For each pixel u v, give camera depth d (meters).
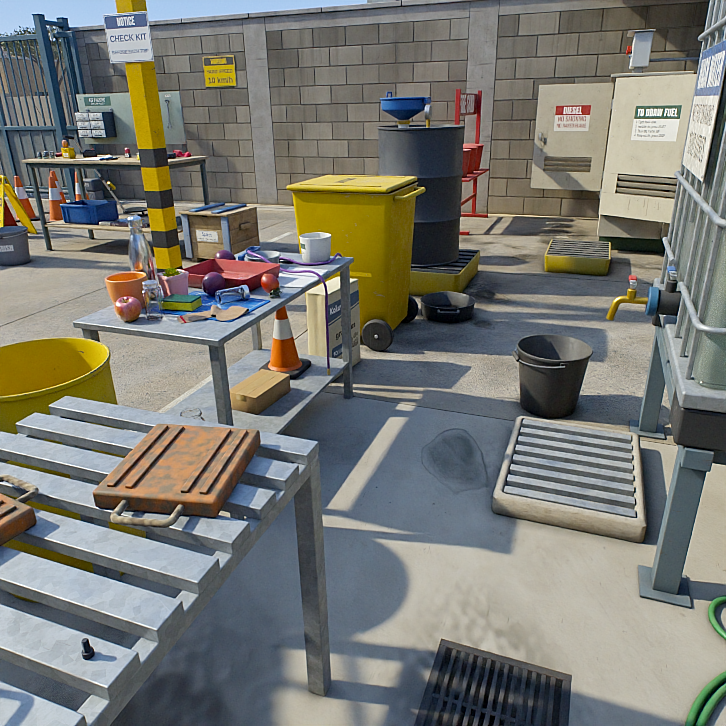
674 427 1.401
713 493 1.965
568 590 1.588
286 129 7.442
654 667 1.368
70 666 0.669
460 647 1.430
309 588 1.204
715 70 1.419
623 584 1.604
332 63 6.950
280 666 1.390
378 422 2.447
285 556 1.729
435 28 6.436
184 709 1.295
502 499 1.856
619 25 5.855
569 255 4.461
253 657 1.414
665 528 1.499
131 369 2.994
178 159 4.979
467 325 3.491
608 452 2.076
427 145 3.770
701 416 1.341
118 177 8.593
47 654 0.684
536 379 2.397
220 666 1.393
